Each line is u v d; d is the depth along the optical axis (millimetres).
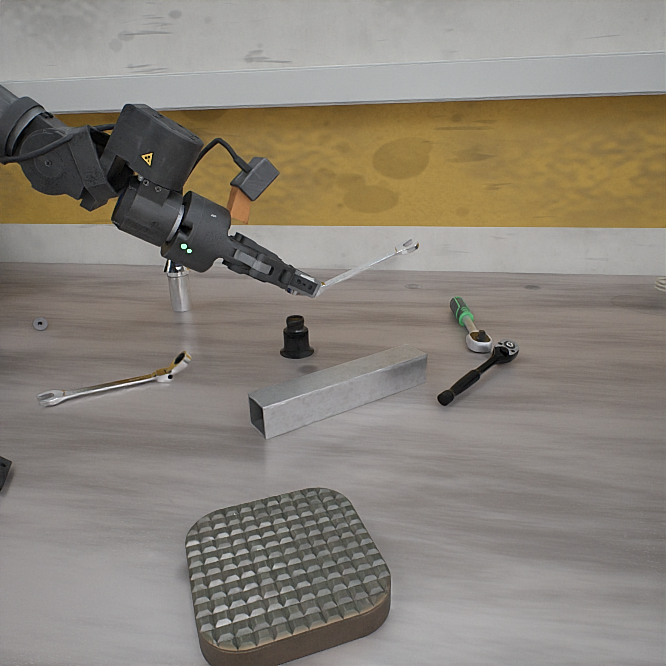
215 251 568
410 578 368
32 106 513
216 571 352
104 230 1138
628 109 888
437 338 739
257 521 393
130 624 342
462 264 1031
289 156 1014
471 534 404
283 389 545
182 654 322
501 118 927
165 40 976
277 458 499
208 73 949
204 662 317
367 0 897
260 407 552
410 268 1052
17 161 502
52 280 1052
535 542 395
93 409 591
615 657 312
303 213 1049
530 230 986
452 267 1036
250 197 582
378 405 580
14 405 604
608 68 838
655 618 335
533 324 774
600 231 965
